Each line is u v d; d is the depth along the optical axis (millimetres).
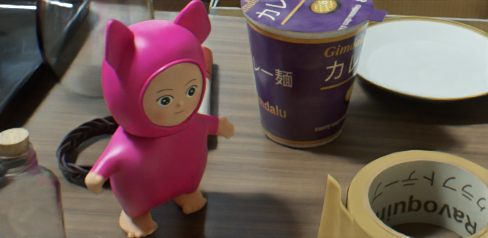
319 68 543
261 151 572
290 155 571
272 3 559
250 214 506
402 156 496
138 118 437
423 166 496
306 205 520
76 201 502
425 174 499
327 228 483
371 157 579
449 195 502
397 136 609
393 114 640
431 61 717
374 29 742
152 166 454
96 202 503
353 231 439
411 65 706
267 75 552
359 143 595
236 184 534
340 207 452
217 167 549
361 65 685
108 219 489
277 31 524
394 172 489
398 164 488
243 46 726
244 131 595
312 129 572
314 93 554
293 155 572
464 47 745
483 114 654
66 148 536
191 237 481
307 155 574
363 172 476
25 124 575
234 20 776
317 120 569
